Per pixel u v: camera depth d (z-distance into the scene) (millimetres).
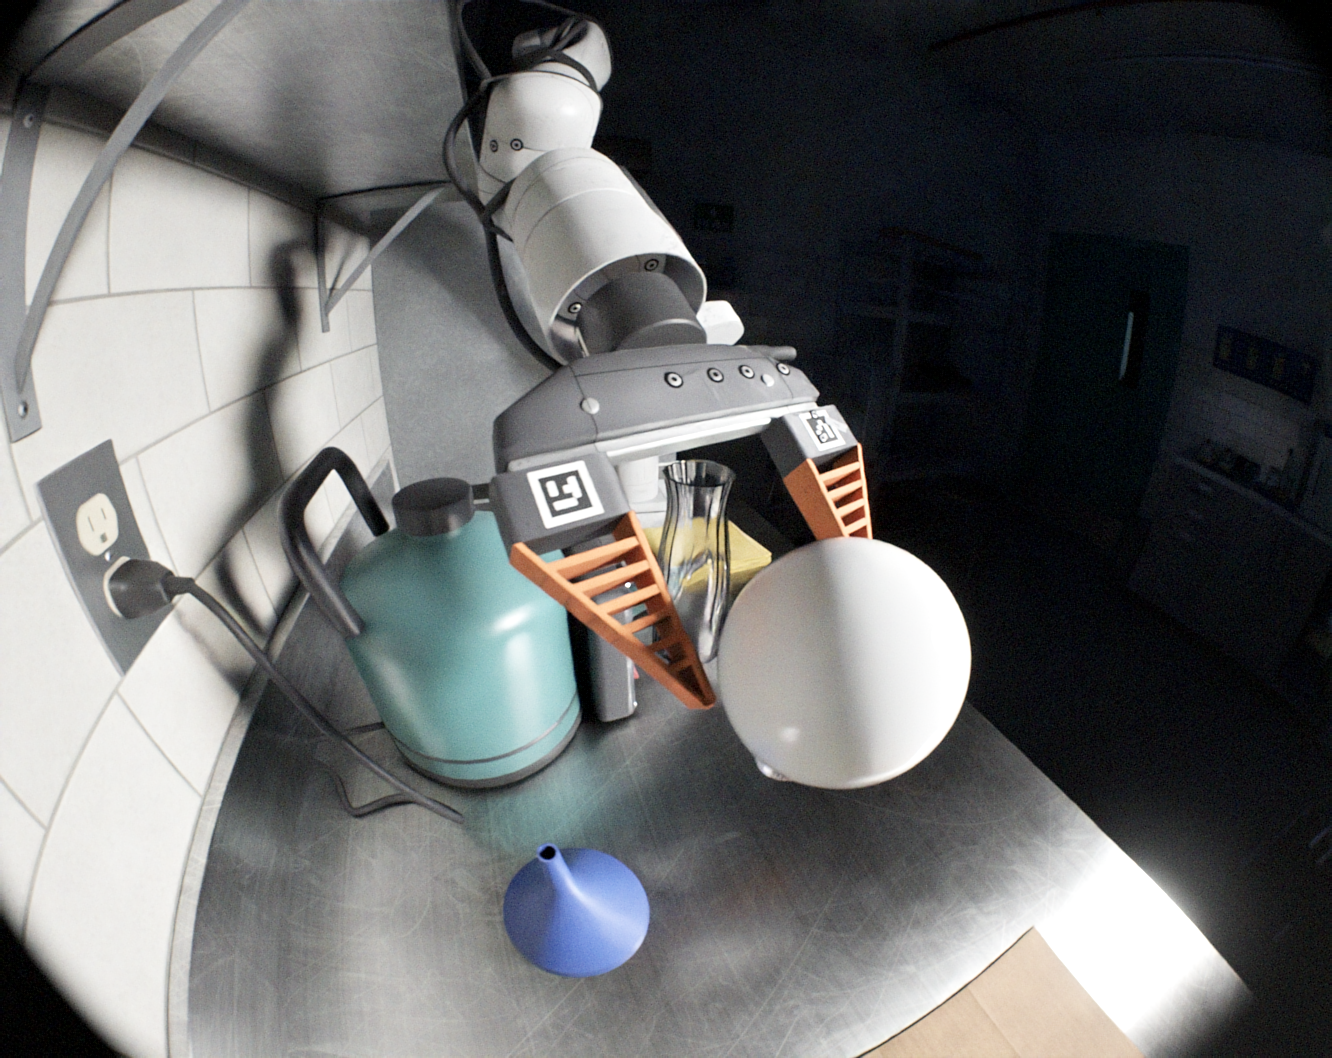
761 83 1516
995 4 942
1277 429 965
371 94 205
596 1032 140
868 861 247
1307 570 628
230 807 162
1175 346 1572
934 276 2181
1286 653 684
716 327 231
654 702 408
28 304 59
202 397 236
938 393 1888
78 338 103
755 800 308
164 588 144
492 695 274
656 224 173
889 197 1912
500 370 829
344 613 230
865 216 1916
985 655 1564
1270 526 865
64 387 96
